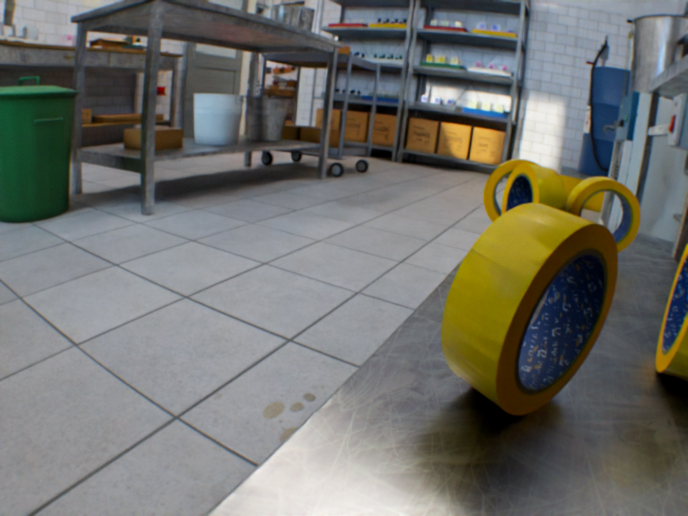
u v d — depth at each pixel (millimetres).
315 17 4504
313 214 1814
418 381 243
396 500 159
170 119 3785
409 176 3247
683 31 1764
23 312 773
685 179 1469
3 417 494
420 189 2727
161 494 448
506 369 186
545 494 163
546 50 3536
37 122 1208
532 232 188
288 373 737
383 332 915
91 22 1499
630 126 1534
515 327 178
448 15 3860
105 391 607
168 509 429
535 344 248
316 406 661
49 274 968
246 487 157
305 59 2652
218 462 519
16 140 1208
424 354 272
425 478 172
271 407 641
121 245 1229
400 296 1103
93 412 555
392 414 213
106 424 539
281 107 2431
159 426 562
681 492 158
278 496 155
